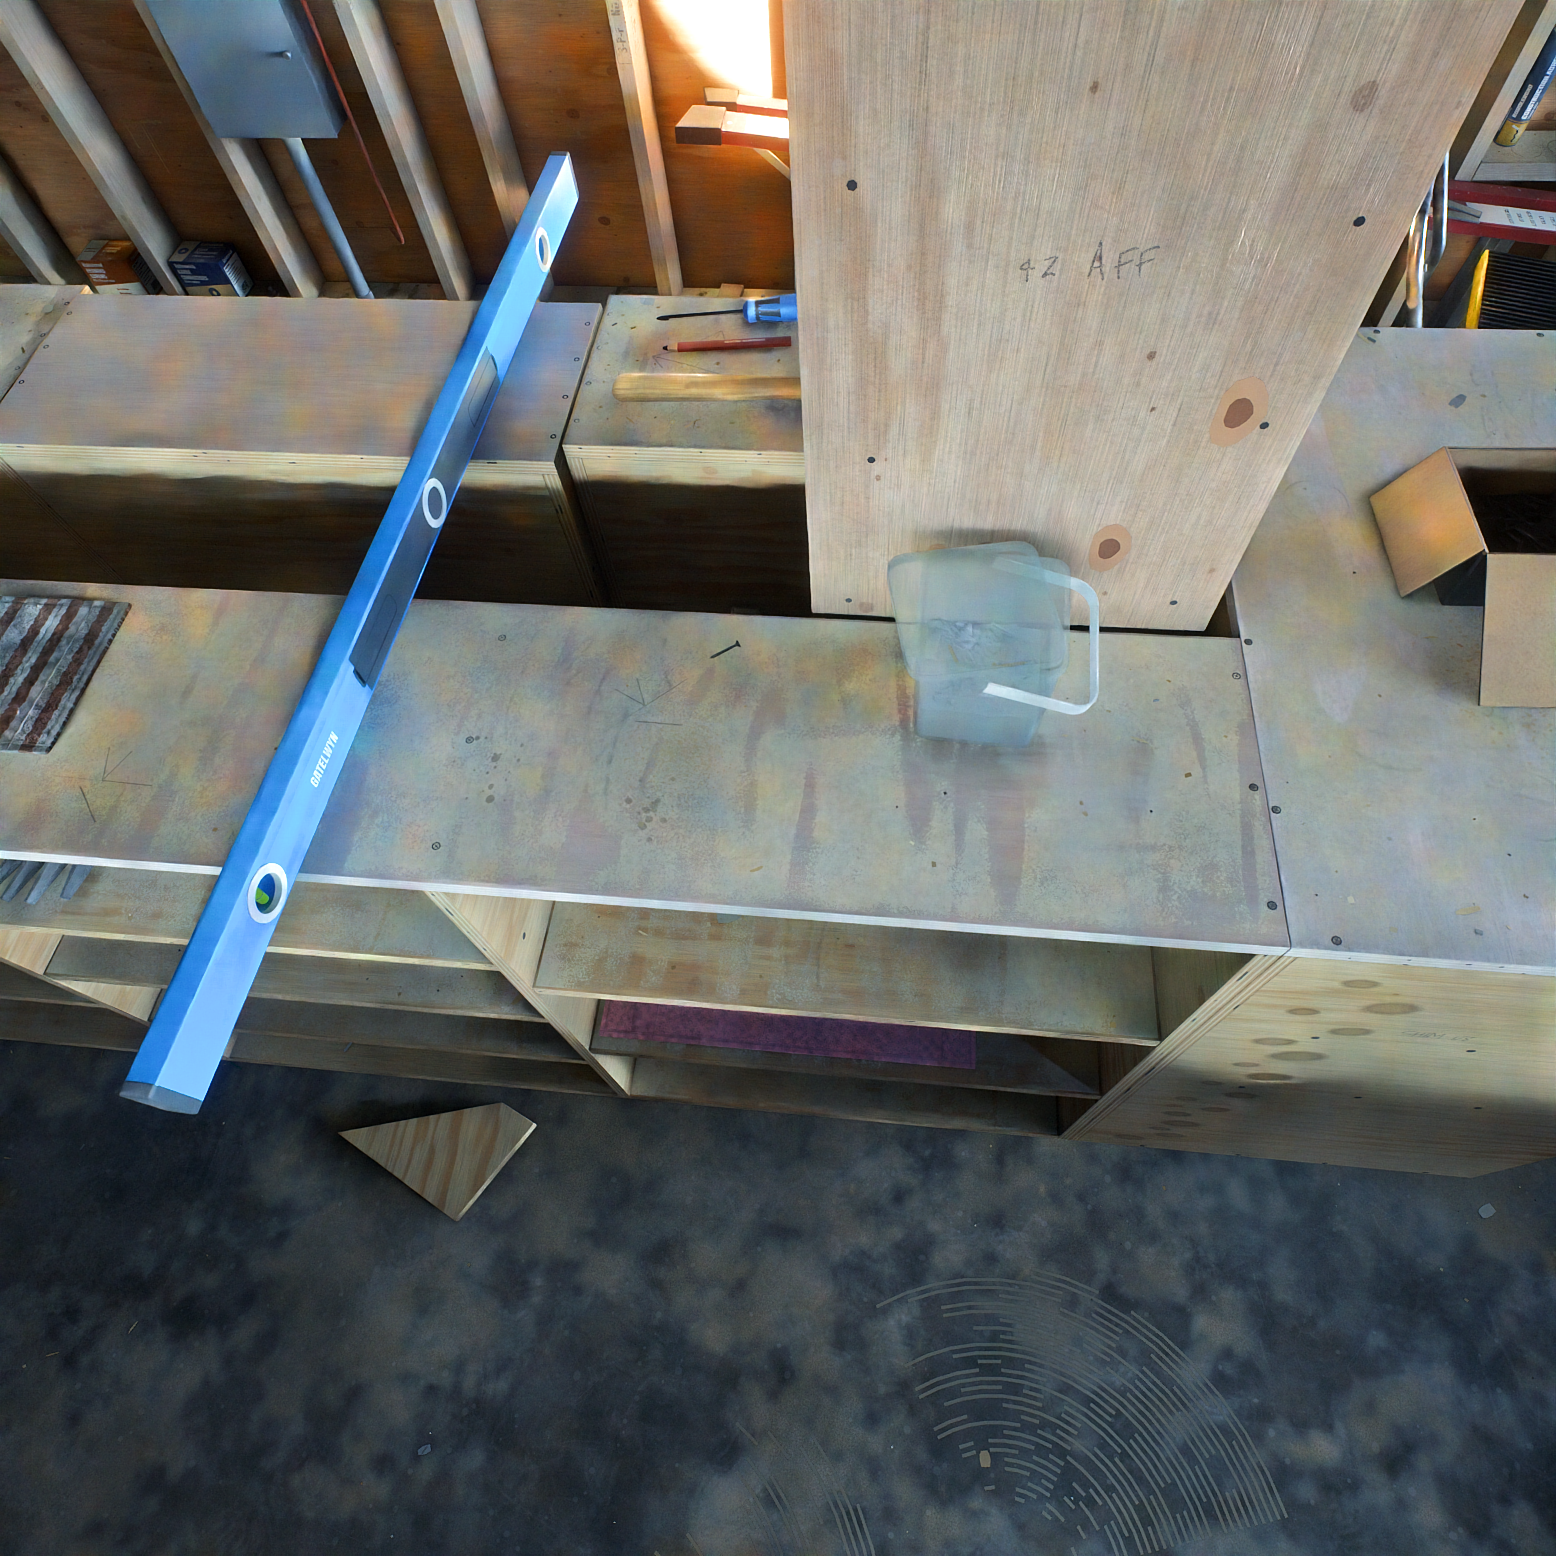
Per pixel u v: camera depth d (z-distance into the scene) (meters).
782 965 1.065
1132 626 0.911
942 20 0.509
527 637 0.944
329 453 1.094
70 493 1.196
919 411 0.725
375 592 0.905
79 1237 1.596
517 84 2.342
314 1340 1.504
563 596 1.281
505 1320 1.505
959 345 0.674
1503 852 0.783
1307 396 0.681
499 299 1.117
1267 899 0.772
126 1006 1.379
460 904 0.868
